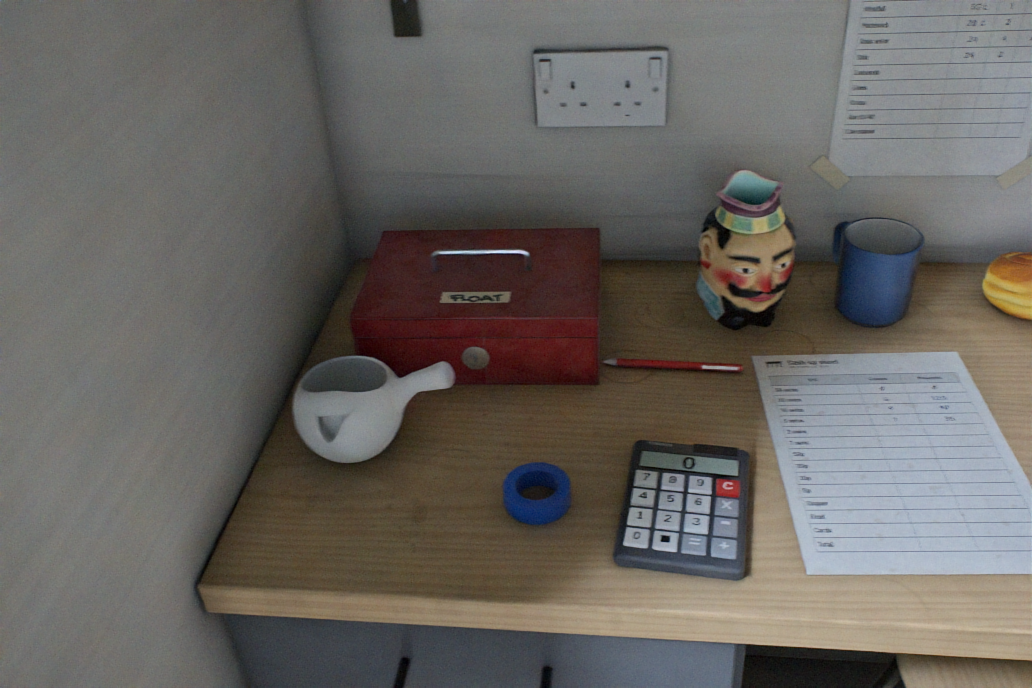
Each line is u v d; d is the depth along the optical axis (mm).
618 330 1071
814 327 1053
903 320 1053
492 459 912
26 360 587
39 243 598
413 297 992
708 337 1050
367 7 1051
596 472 889
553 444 924
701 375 996
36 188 594
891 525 813
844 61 1023
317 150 1103
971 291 1091
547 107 1083
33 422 595
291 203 1024
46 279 606
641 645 814
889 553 788
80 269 642
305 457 931
